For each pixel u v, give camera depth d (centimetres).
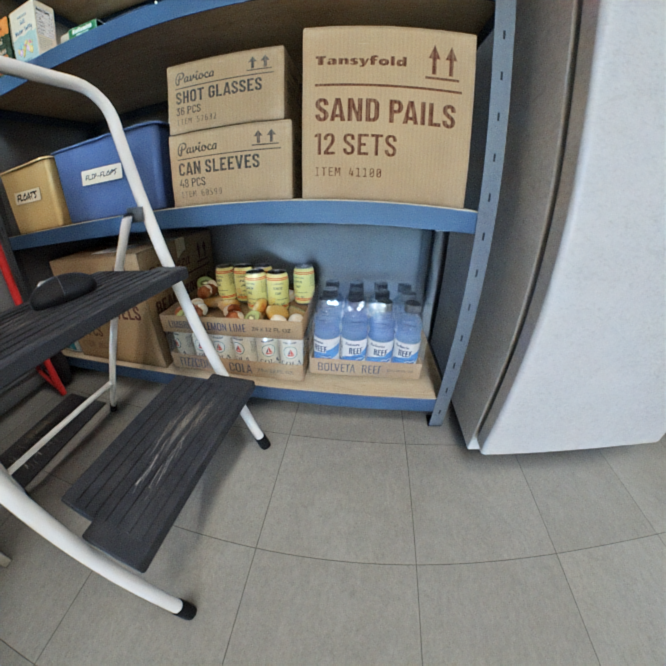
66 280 29.6
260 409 77.4
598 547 36.4
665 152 22.0
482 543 42.4
